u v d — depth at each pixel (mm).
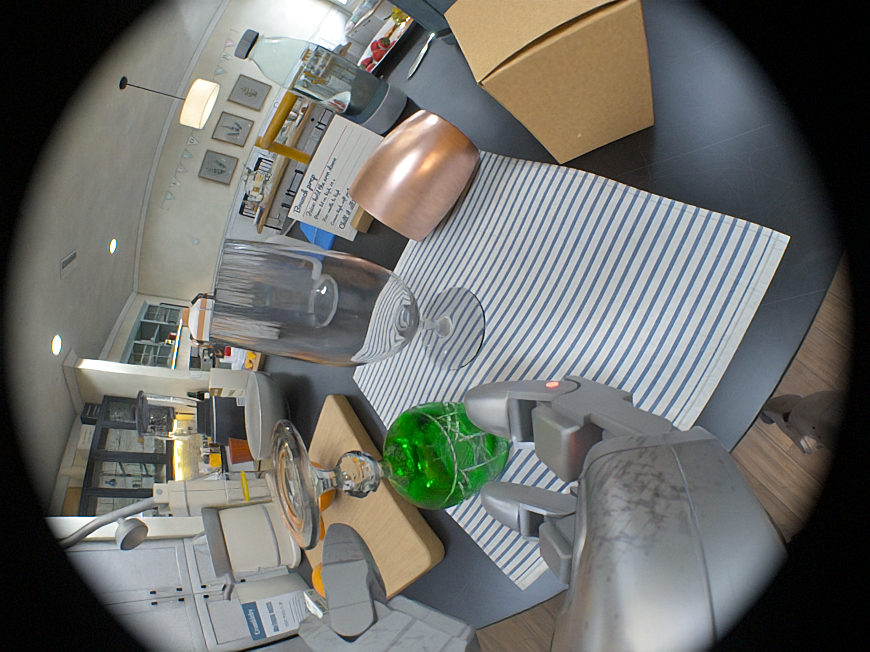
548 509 104
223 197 3648
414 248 302
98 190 1372
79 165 959
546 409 91
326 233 486
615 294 156
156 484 406
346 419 331
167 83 1798
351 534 81
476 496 210
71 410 1319
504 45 100
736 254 99
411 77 376
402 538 235
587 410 75
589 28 74
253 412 590
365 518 282
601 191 164
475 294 238
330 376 413
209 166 3221
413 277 298
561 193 187
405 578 225
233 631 815
